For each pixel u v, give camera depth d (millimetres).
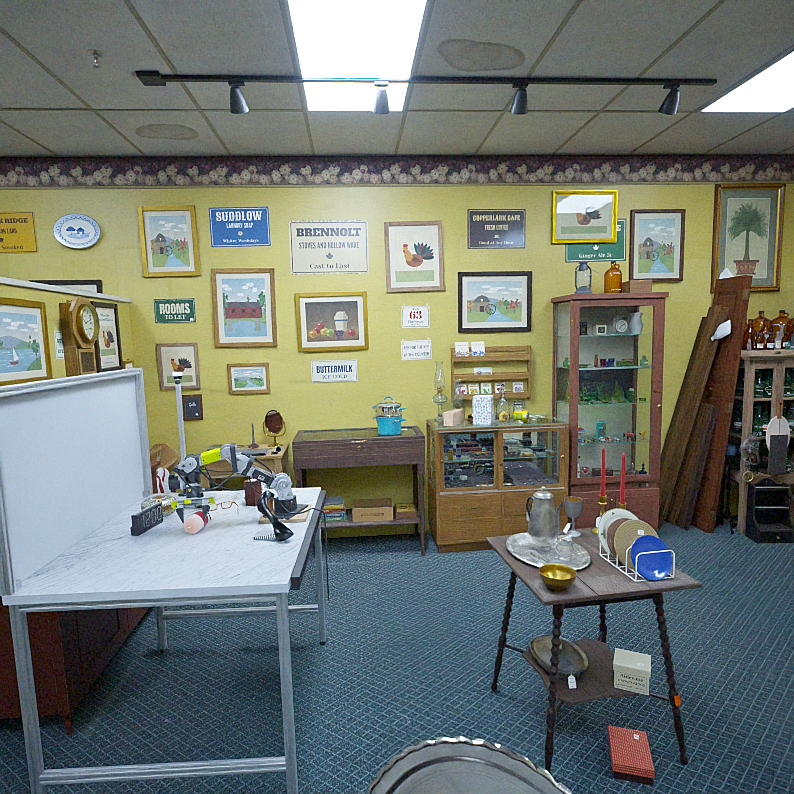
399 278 4199
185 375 4154
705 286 4411
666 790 1917
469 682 2538
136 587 1728
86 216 3941
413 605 3273
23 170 3903
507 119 3477
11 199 3920
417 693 2471
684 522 4378
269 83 2893
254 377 4197
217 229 4055
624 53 2684
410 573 3712
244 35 2428
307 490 2764
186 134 3576
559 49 2628
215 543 2082
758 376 4512
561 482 4020
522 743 2154
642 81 2950
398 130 3613
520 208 4218
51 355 2996
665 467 4424
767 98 3236
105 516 2353
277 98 3077
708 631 2905
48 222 3958
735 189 4312
